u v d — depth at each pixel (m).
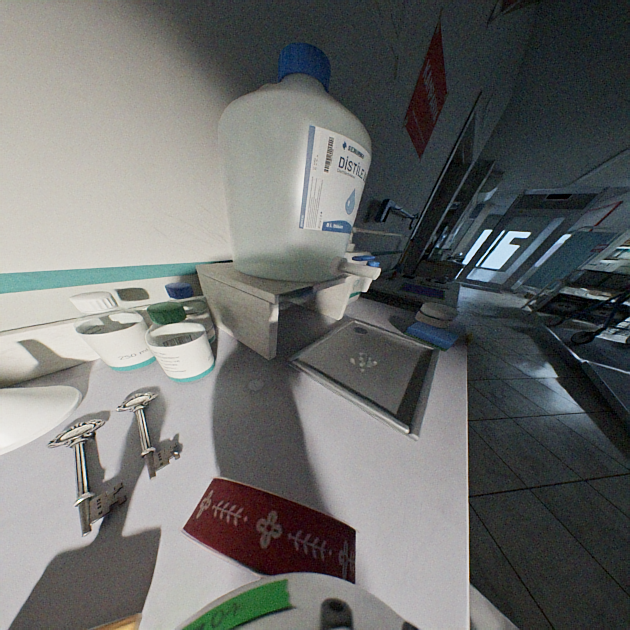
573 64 1.205
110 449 0.173
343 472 0.174
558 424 1.073
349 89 0.391
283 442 0.194
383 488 0.166
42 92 0.166
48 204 0.198
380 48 0.395
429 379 0.286
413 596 0.117
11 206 0.183
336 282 0.326
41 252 0.210
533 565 0.579
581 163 2.447
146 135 0.222
